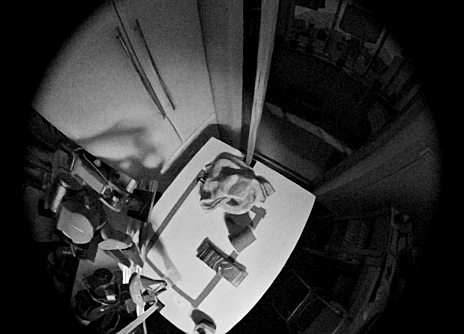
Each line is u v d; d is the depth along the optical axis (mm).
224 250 389
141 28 171
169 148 698
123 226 620
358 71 800
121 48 174
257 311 709
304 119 1702
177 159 821
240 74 638
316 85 1457
